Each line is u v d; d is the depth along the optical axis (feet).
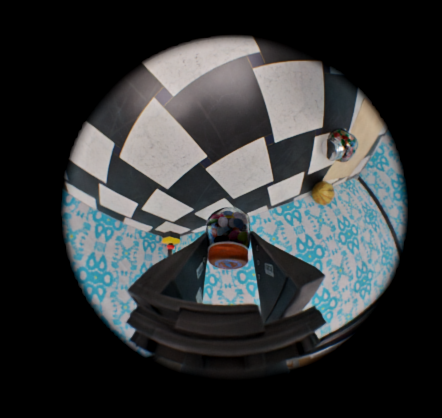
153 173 0.465
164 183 0.561
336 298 0.439
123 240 0.722
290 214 1.141
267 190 0.885
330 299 0.471
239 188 0.789
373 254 0.386
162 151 0.378
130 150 0.284
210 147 0.445
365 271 0.374
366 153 0.432
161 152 0.380
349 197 0.869
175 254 0.168
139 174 0.426
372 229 0.512
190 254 0.179
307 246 0.889
